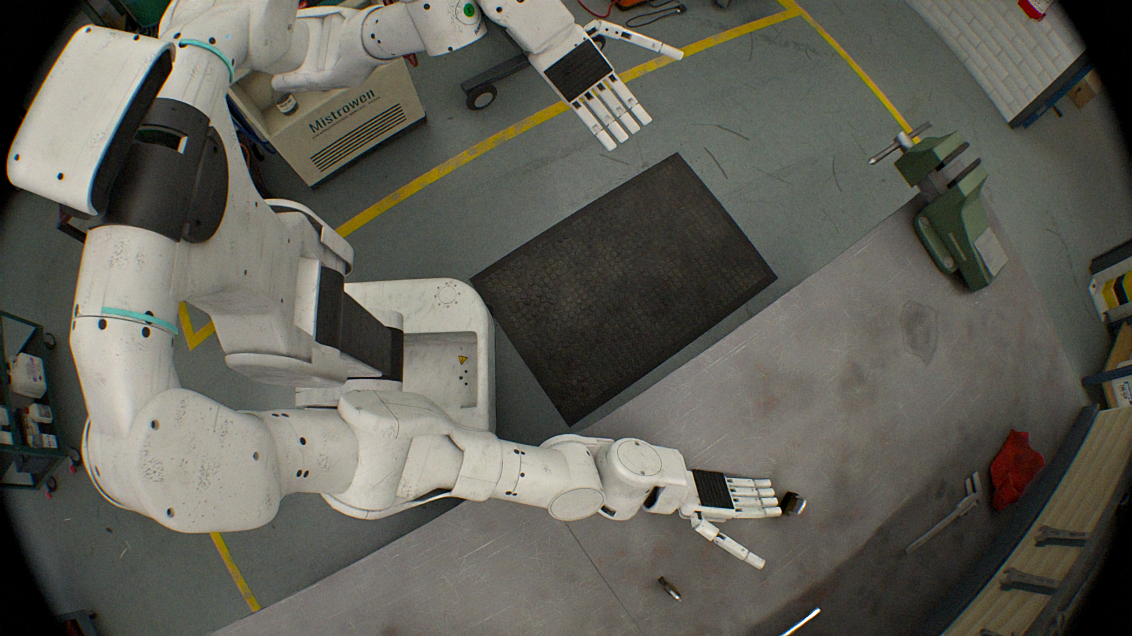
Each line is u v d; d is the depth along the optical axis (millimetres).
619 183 1943
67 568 1546
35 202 1994
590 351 1803
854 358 900
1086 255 1934
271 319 564
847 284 929
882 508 840
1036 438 858
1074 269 1912
